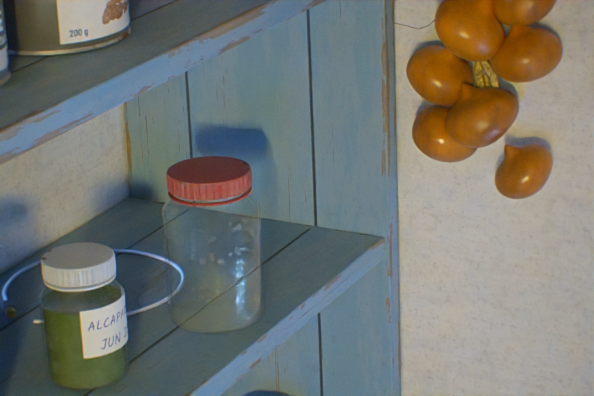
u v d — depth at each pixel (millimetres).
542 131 1557
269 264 1571
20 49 1230
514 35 1458
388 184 1607
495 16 1455
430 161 1623
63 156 1651
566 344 1618
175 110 1695
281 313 1466
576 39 1512
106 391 1337
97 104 1156
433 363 1698
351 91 1592
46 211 1638
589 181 1551
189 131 1696
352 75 1585
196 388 1336
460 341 1674
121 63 1203
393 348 1670
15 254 1602
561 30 1516
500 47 1458
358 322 1674
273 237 1635
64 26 1223
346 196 1633
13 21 1225
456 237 1637
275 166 1660
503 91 1485
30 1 1215
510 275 1623
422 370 1707
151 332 1439
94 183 1706
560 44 1459
